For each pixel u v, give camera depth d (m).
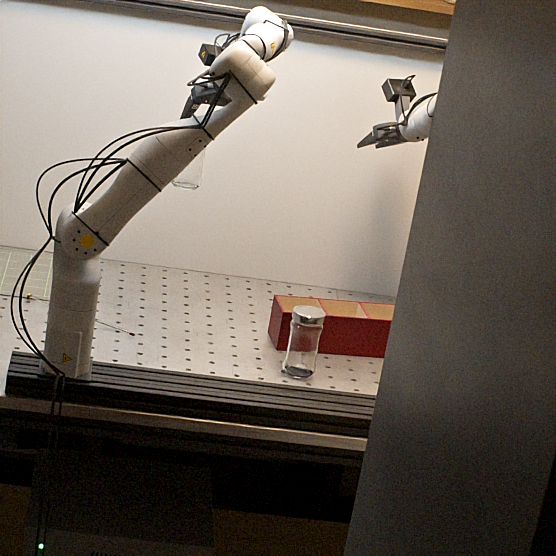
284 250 3.790
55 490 3.460
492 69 1.902
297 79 3.642
